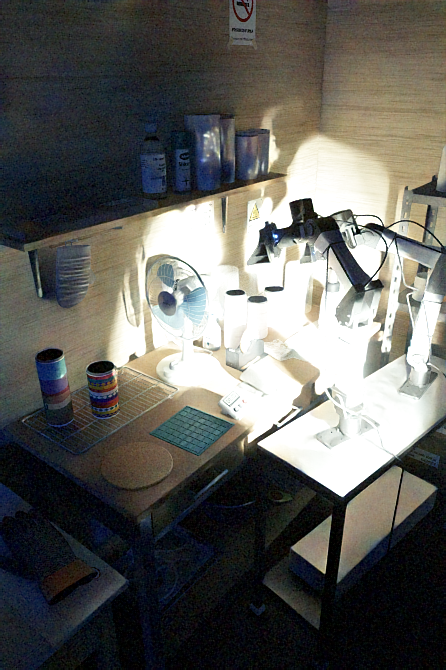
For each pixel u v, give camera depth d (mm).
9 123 1292
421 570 2087
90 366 1493
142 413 1531
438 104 2064
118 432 1487
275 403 1609
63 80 1371
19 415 1553
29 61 1287
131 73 1529
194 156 1662
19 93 1290
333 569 1467
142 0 1489
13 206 1360
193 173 1688
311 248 1757
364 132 2282
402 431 1591
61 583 1075
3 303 1414
